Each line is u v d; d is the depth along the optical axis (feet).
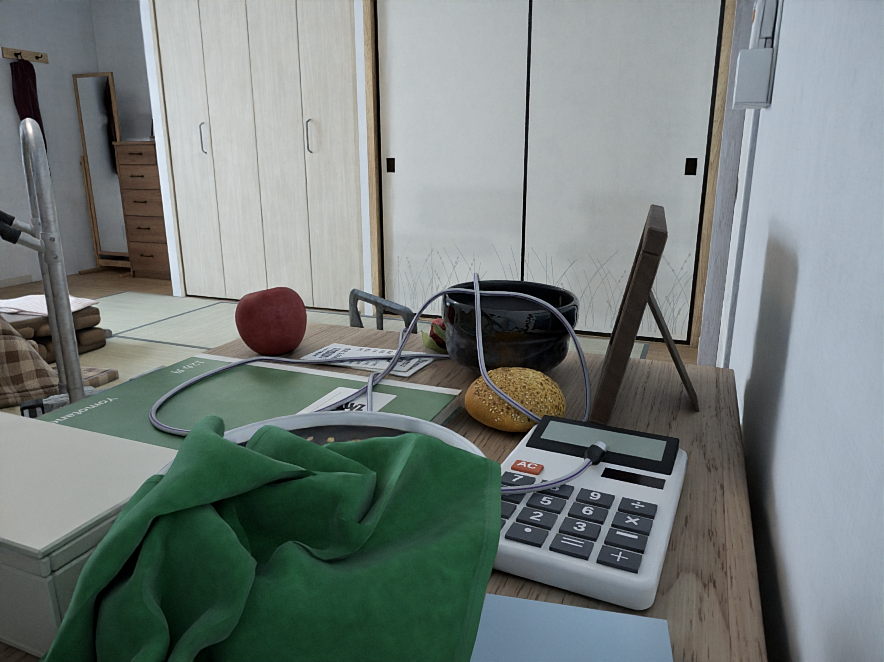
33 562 0.771
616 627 0.838
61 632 0.582
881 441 0.579
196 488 0.639
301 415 1.052
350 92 11.380
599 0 9.517
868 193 0.717
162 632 0.574
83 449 1.027
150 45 12.692
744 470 1.320
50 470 0.958
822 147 1.039
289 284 12.918
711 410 1.626
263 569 0.671
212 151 12.832
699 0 9.037
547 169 10.425
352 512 0.689
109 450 1.024
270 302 1.982
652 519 1.051
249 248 13.068
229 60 12.145
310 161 12.032
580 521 1.034
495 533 0.722
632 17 9.409
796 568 0.894
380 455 0.833
